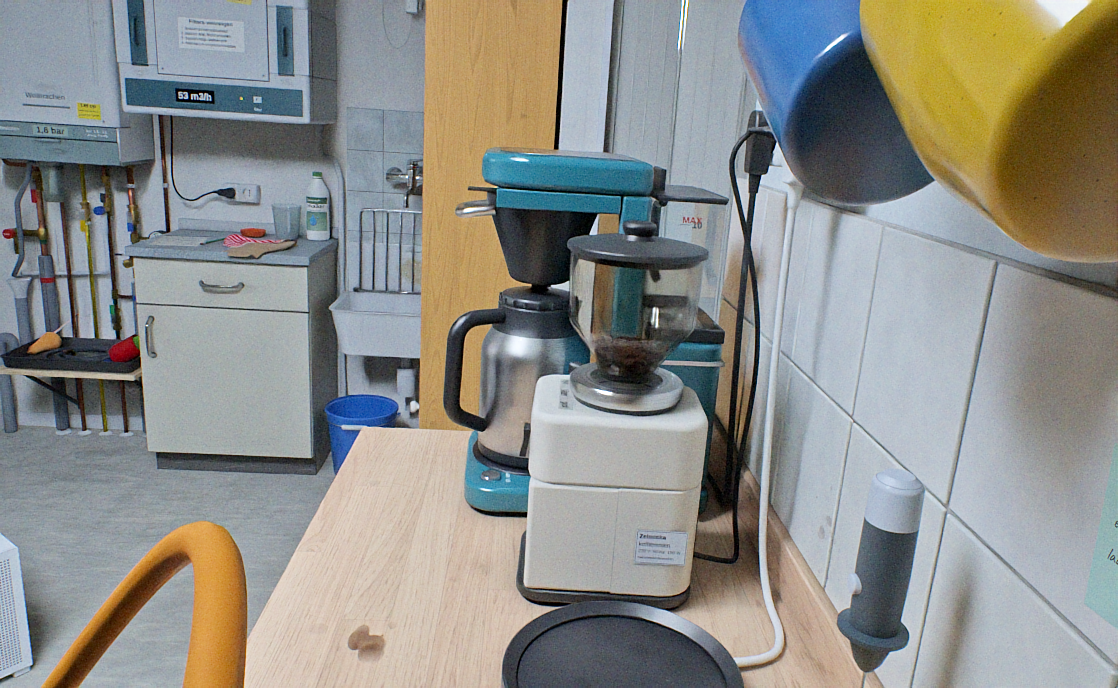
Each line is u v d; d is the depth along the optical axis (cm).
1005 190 17.7
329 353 311.6
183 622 212.0
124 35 254.7
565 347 89.1
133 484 284.2
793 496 76.3
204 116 262.5
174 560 13.8
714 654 64.6
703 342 85.9
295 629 67.0
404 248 314.5
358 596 72.1
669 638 66.4
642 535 70.4
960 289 49.0
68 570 231.3
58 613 212.2
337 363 326.1
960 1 17.9
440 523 85.8
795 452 76.4
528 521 70.4
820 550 69.0
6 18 263.7
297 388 285.1
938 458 50.5
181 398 284.1
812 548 70.9
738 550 81.9
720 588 77.1
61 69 268.4
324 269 297.3
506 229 86.4
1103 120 16.4
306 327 279.5
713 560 78.3
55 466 293.6
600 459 68.6
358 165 306.5
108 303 316.2
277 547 250.5
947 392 49.9
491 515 88.2
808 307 74.9
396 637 66.8
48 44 266.3
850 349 64.9
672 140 211.9
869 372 61.1
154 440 287.6
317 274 287.5
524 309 88.5
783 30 31.7
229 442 289.1
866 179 31.7
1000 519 43.8
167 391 283.2
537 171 79.7
